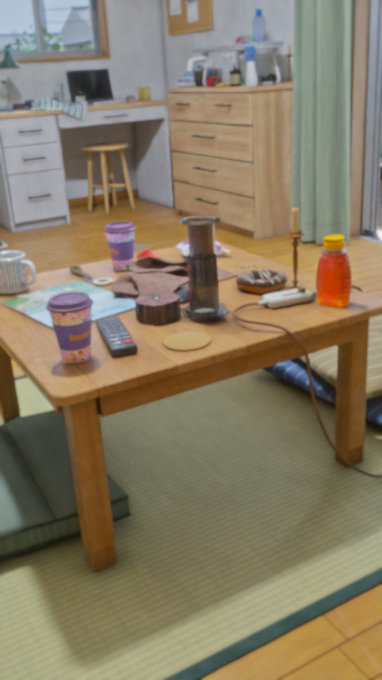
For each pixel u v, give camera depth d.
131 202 4.609
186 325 1.359
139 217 4.376
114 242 1.727
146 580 1.254
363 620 1.139
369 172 3.491
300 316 1.369
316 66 3.177
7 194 4.060
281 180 3.595
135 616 1.173
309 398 1.890
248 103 3.365
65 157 4.709
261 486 1.511
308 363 1.306
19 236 4.059
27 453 1.544
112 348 1.223
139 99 4.428
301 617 1.148
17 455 1.541
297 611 1.161
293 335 1.282
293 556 1.291
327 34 3.071
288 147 3.553
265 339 1.268
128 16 4.630
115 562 1.294
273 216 3.640
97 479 1.212
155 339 1.299
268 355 1.313
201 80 3.885
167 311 1.370
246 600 1.192
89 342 1.214
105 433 1.774
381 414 1.682
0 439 1.580
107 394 1.158
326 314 1.371
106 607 1.196
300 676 1.043
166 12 4.679
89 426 1.170
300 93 3.302
